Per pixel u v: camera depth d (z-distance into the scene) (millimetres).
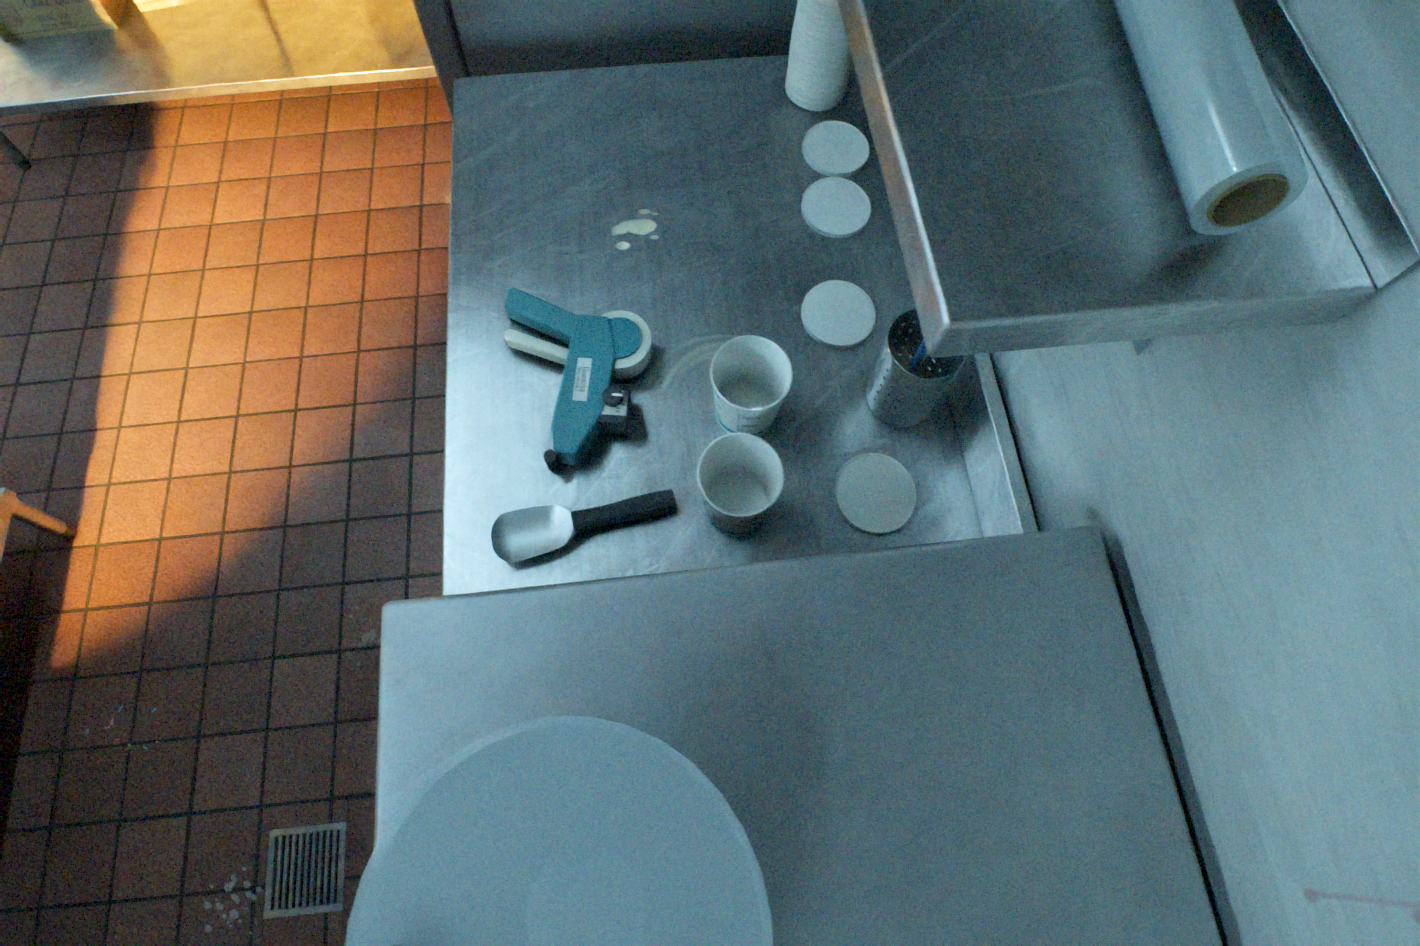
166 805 1617
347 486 1899
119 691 1702
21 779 1626
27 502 1862
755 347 938
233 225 2187
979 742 629
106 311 2071
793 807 607
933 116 467
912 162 453
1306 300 429
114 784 1629
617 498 946
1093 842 602
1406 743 439
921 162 453
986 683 647
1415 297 412
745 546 927
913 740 628
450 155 2299
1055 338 436
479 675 639
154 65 2093
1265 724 549
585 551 920
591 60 1248
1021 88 478
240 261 2141
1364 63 426
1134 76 485
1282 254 435
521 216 1102
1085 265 429
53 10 2064
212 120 2334
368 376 2014
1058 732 633
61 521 1786
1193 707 626
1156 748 630
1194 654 620
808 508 947
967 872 592
